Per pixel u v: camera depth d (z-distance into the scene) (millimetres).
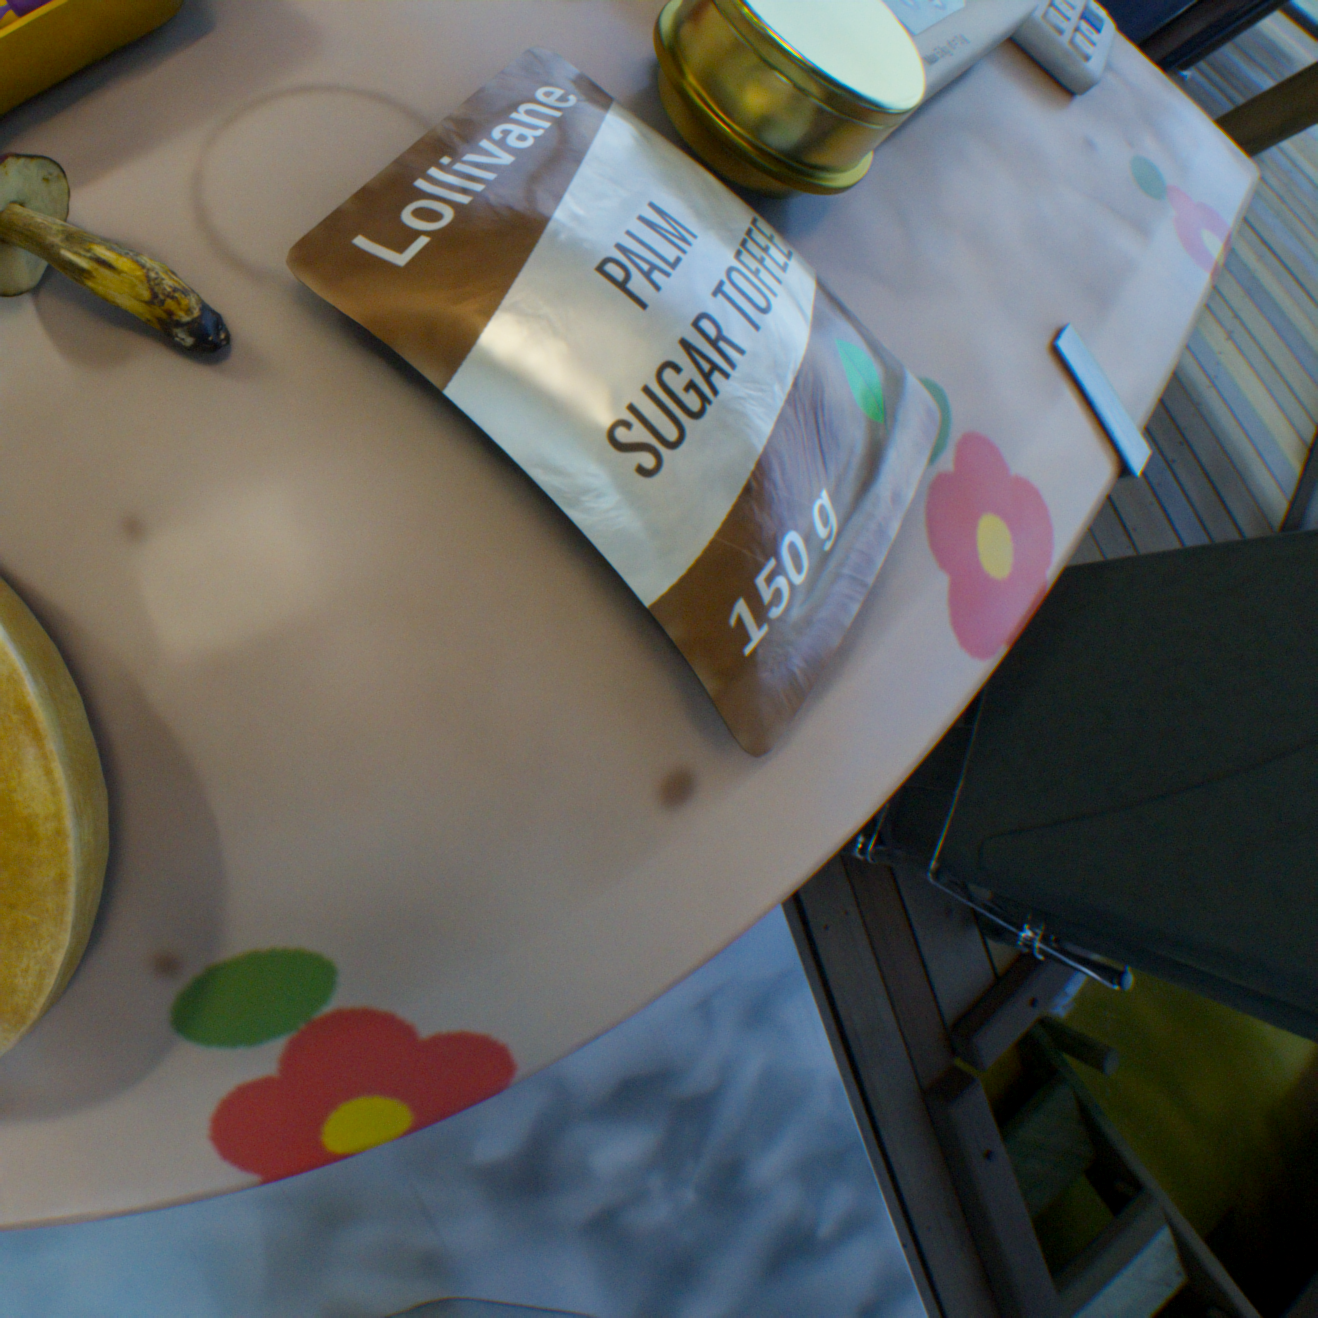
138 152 168
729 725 85
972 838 310
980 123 110
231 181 159
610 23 153
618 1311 99
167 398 144
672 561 92
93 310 155
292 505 131
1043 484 79
